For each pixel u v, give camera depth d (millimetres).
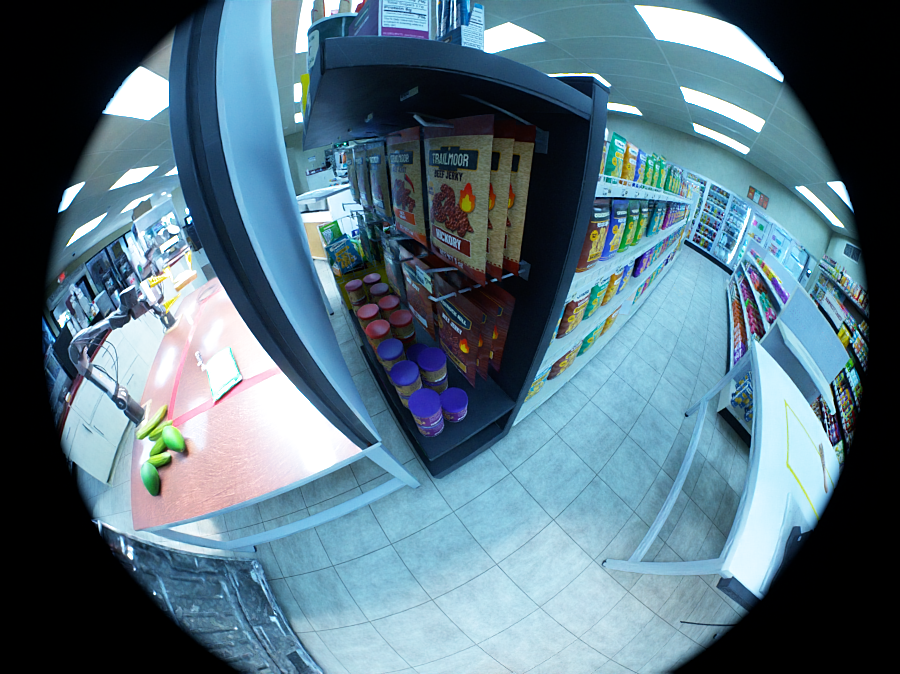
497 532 723
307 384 233
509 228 312
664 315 1718
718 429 833
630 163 535
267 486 299
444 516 786
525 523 742
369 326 809
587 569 518
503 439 1055
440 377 717
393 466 554
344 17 104
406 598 481
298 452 369
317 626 262
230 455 324
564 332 819
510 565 601
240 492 269
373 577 543
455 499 845
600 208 545
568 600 417
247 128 110
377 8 64
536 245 429
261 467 326
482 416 731
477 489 878
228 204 97
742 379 833
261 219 150
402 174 364
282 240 246
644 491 734
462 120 204
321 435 404
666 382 1196
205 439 331
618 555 527
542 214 382
